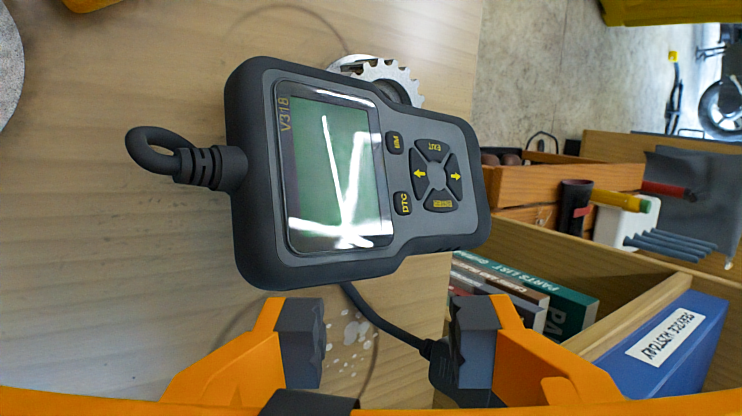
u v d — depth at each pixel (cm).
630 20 170.3
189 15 15.8
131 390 17.5
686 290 45.1
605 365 29.6
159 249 17.0
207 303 18.8
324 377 24.0
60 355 15.5
